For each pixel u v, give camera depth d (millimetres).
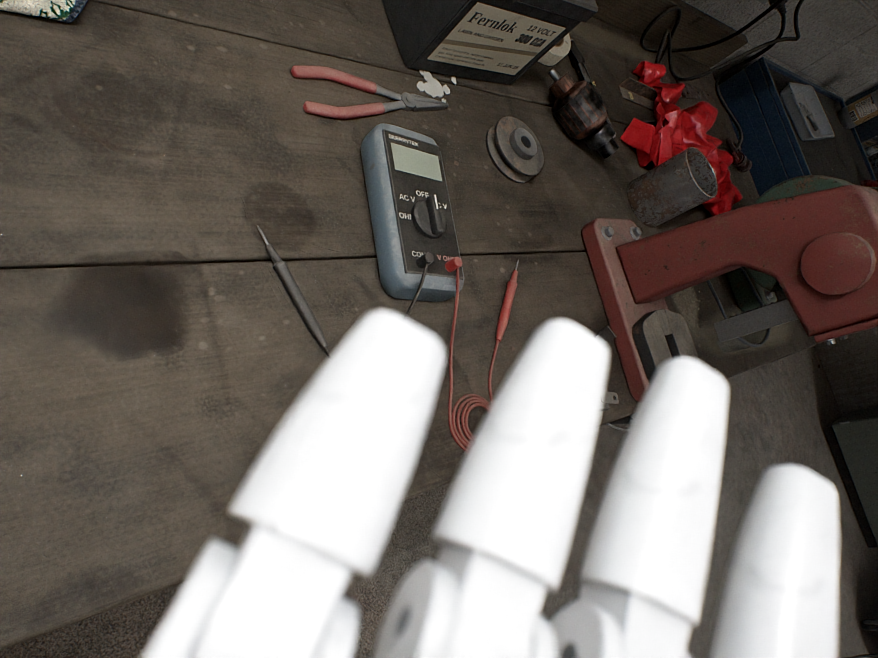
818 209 615
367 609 1400
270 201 522
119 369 408
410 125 665
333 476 50
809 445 3227
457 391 592
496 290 673
